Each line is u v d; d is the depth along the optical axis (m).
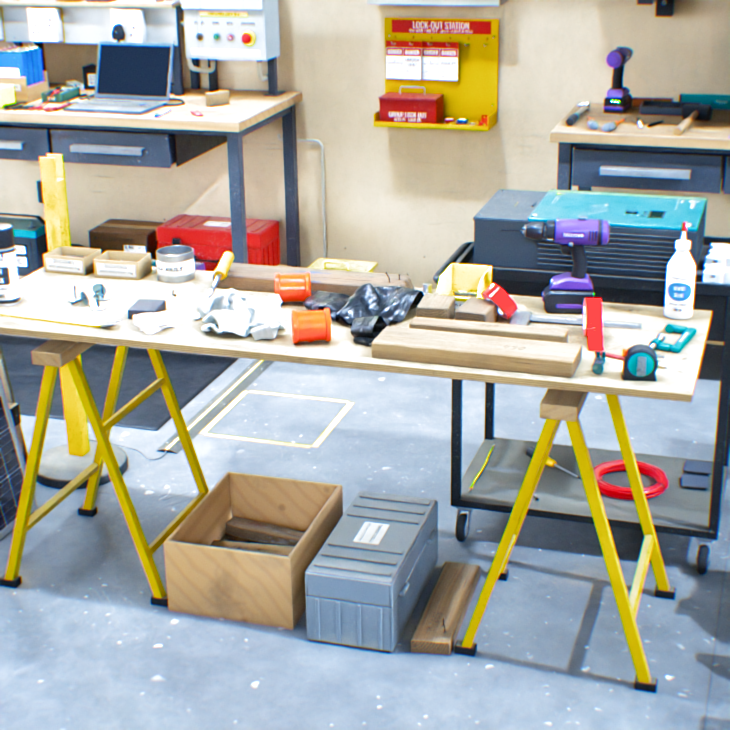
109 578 3.655
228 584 3.406
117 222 5.900
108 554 3.780
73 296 3.499
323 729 3.007
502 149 5.386
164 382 3.724
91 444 4.379
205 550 3.392
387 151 5.540
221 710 3.081
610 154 4.648
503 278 3.508
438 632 3.298
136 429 4.599
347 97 5.517
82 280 3.630
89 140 5.187
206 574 3.416
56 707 3.105
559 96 5.245
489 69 5.287
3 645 3.354
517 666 3.222
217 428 4.593
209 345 3.129
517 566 3.670
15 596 3.576
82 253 3.751
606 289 3.439
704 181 4.578
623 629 3.365
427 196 5.551
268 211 5.799
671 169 4.595
